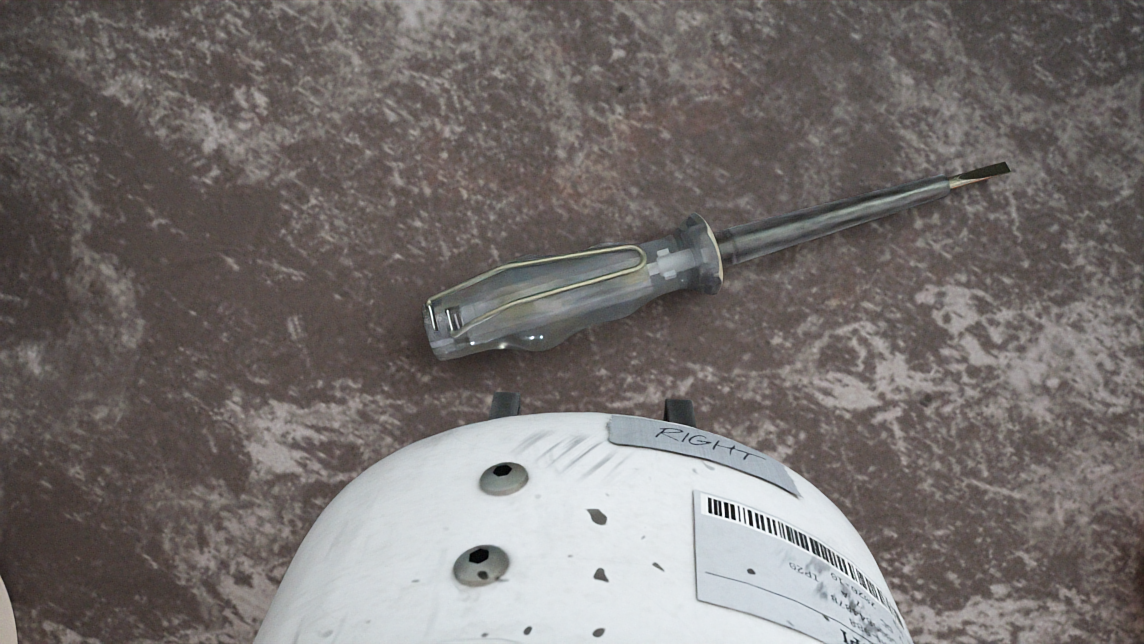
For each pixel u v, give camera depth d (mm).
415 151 207
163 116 207
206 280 211
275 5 203
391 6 203
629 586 77
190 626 222
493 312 186
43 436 217
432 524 87
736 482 95
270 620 89
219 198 209
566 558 79
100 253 211
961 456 214
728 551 83
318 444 216
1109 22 201
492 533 84
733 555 83
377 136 207
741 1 202
